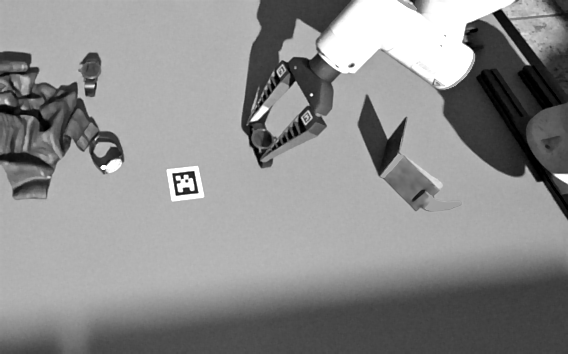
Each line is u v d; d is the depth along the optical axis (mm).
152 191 904
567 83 1875
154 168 932
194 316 779
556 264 824
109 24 1154
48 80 1057
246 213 879
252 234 856
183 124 990
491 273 816
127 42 1120
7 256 835
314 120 813
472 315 778
